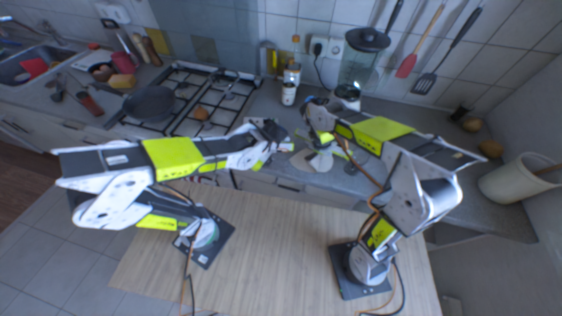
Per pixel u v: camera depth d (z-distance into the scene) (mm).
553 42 690
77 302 1235
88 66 1122
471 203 705
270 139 404
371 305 528
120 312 1211
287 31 912
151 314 1208
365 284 499
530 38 699
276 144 446
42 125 1237
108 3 1048
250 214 664
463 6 683
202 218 475
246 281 554
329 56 911
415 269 579
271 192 1036
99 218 270
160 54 1236
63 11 1186
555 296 569
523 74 786
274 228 639
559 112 671
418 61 856
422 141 283
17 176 1734
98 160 251
